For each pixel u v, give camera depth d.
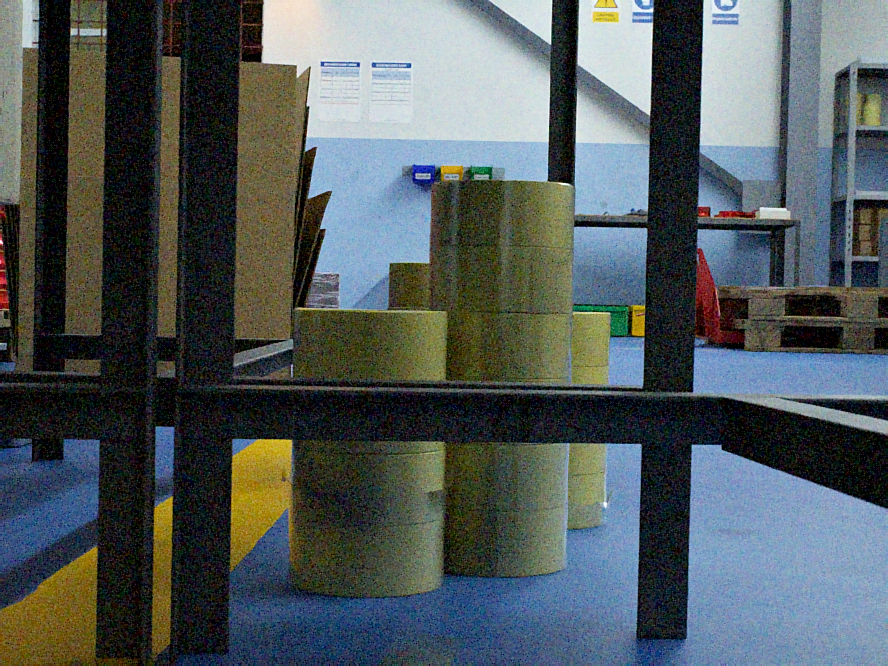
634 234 9.508
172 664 0.749
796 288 6.710
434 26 9.506
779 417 0.681
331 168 9.543
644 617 0.835
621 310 8.589
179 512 0.757
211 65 0.770
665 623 0.835
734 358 5.476
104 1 9.656
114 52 0.753
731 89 9.472
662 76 0.827
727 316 6.963
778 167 9.477
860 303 6.372
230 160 0.772
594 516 1.246
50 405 0.751
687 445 0.832
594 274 9.520
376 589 0.931
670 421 0.798
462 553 1.016
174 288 2.766
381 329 0.928
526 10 9.490
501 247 1.005
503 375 1.007
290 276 2.822
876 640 0.843
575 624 0.867
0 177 1.698
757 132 9.475
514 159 9.515
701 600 0.947
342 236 9.552
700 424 0.800
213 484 0.776
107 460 0.758
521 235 1.006
